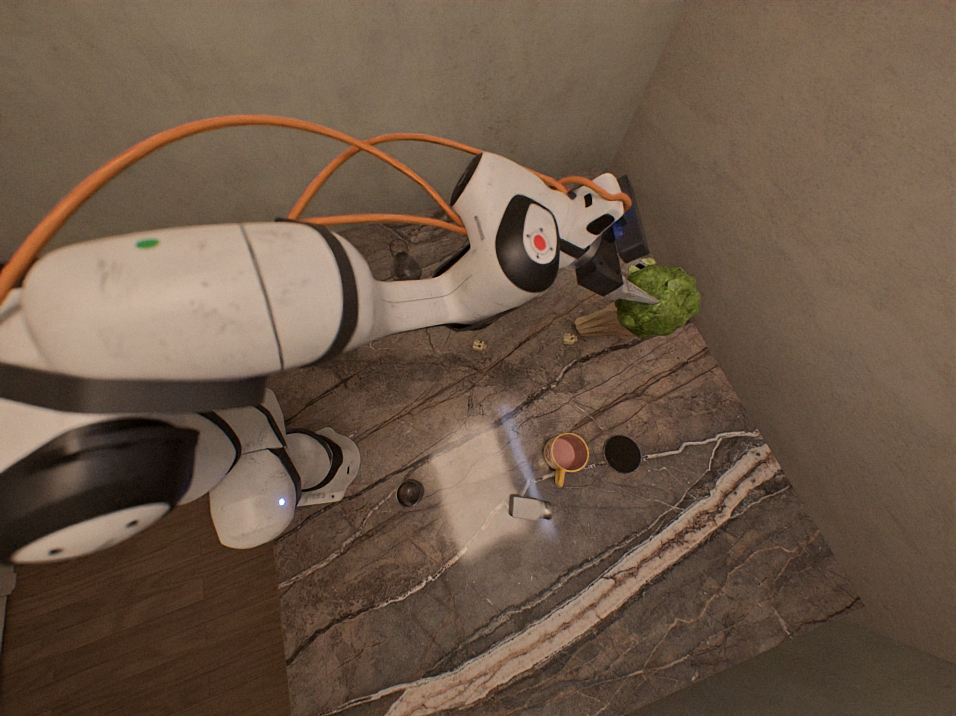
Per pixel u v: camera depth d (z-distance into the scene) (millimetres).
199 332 188
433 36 772
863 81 632
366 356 941
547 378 920
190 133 255
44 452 176
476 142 1064
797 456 995
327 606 738
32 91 637
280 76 744
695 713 896
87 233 911
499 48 842
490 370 928
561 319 983
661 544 781
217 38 656
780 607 739
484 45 824
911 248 640
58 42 594
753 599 744
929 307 642
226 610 1337
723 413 888
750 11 763
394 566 765
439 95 895
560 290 1017
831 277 776
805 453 968
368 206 1148
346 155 337
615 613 735
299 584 752
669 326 554
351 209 1135
